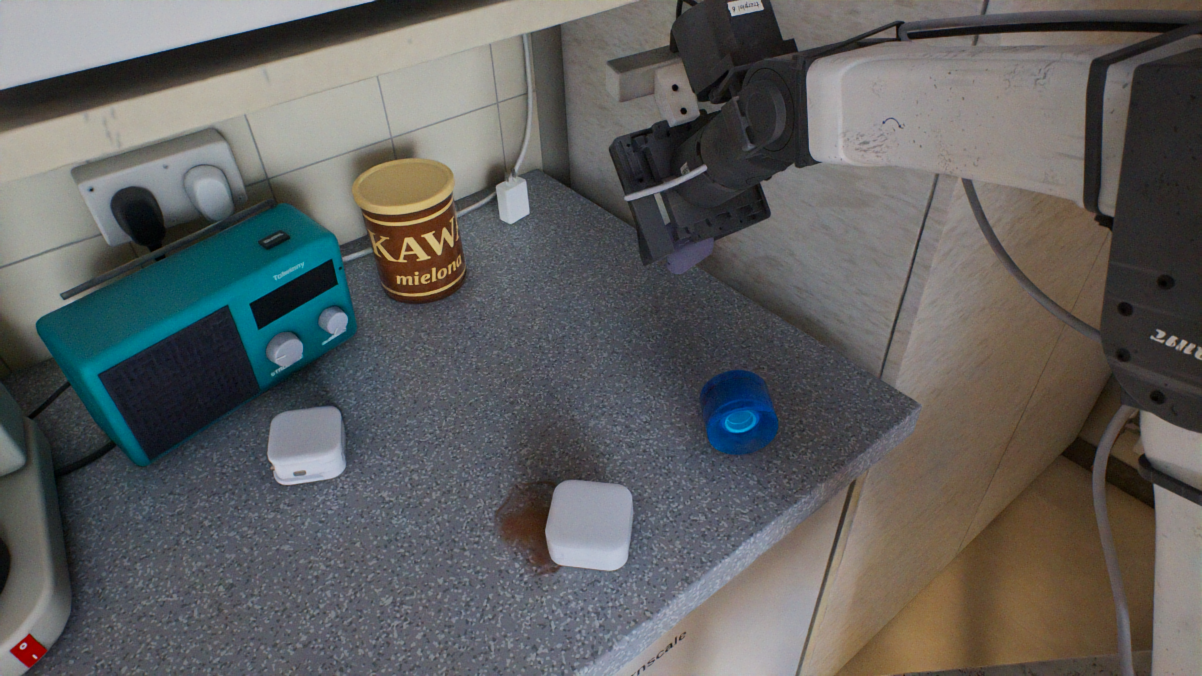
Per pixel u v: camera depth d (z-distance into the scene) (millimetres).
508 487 623
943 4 570
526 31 465
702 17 495
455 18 432
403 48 421
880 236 708
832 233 753
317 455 618
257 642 526
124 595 559
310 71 396
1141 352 268
